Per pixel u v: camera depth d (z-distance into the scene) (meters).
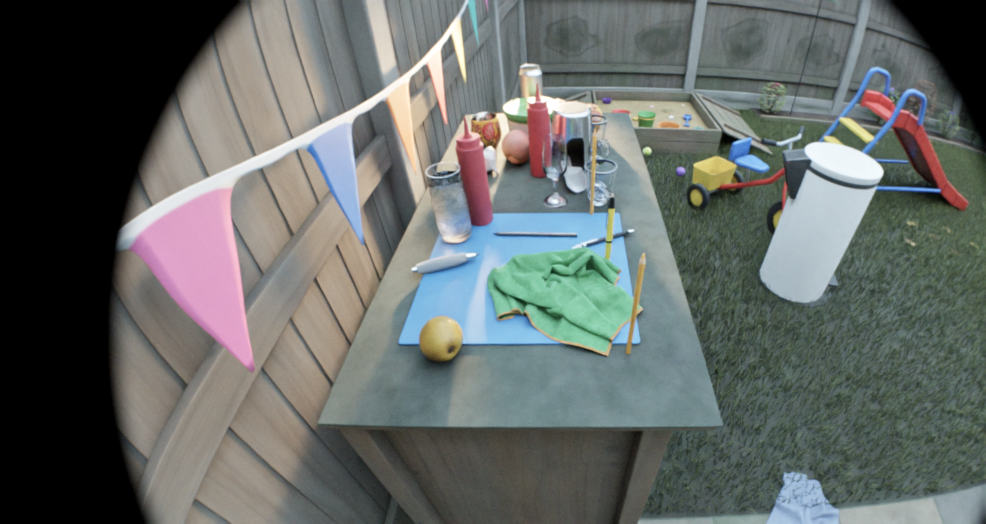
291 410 0.621
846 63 3.629
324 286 0.717
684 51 3.701
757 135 3.458
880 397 1.602
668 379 0.569
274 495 0.567
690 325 0.640
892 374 1.649
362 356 0.602
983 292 2.082
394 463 0.675
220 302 0.364
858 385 1.646
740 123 3.529
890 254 2.307
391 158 0.944
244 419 0.513
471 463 0.711
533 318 0.637
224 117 0.455
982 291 2.088
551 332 0.625
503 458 0.696
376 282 0.930
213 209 0.349
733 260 2.243
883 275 2.145
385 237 0.975
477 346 0.614
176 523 0.361
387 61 0.831
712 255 2.262
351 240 0.812
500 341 0.616
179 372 0.406
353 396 0.553
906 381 1.659
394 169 0.969
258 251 0.542
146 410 0.355
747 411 1.580
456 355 0.602
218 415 0.443
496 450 0.676
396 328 0.641
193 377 0.425
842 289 2.079
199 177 0.426
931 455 1.404
